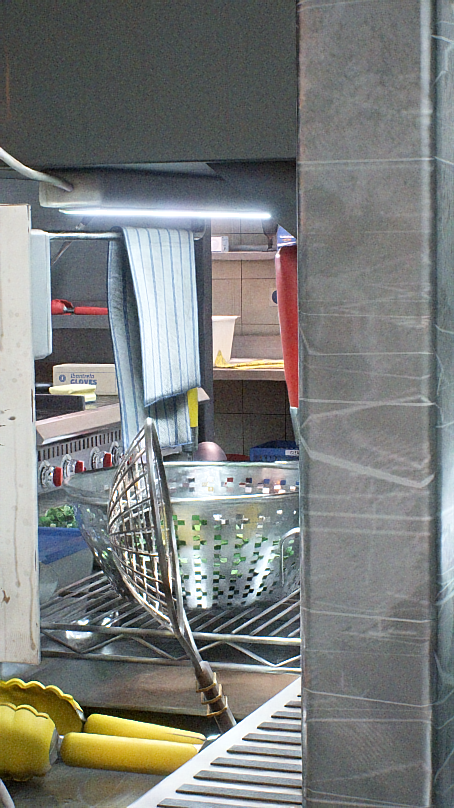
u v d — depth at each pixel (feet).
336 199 0.987
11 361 3.910
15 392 3.913
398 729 1.002
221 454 16.089
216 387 26.694
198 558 5.156
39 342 3.975
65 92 3.916
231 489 16.200
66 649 5.729
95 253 19.415
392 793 1.006
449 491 1.008
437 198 0.974
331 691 1.013
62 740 4.367
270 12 3.741
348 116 0.981
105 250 19.371
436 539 0.990
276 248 26.171
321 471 1.004
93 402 17.754
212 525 4.928
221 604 5.067
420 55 0.965
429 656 0.994
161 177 4.389
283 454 24.373
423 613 0.992
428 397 0.981
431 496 0.986
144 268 5.429
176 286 5.664
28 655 3.959
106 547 5.085
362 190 0.982
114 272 5.397
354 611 1.005
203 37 3.796
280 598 5.183
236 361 25.698
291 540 5.418
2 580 3.965
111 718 4.507
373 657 1.003
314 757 1.020
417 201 0.972
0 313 3.909
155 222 19.144
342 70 0.980
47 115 3.936
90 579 5.642
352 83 0.979
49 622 5.423
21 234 3.875
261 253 25.337
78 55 3.898
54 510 6.576
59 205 4.112
